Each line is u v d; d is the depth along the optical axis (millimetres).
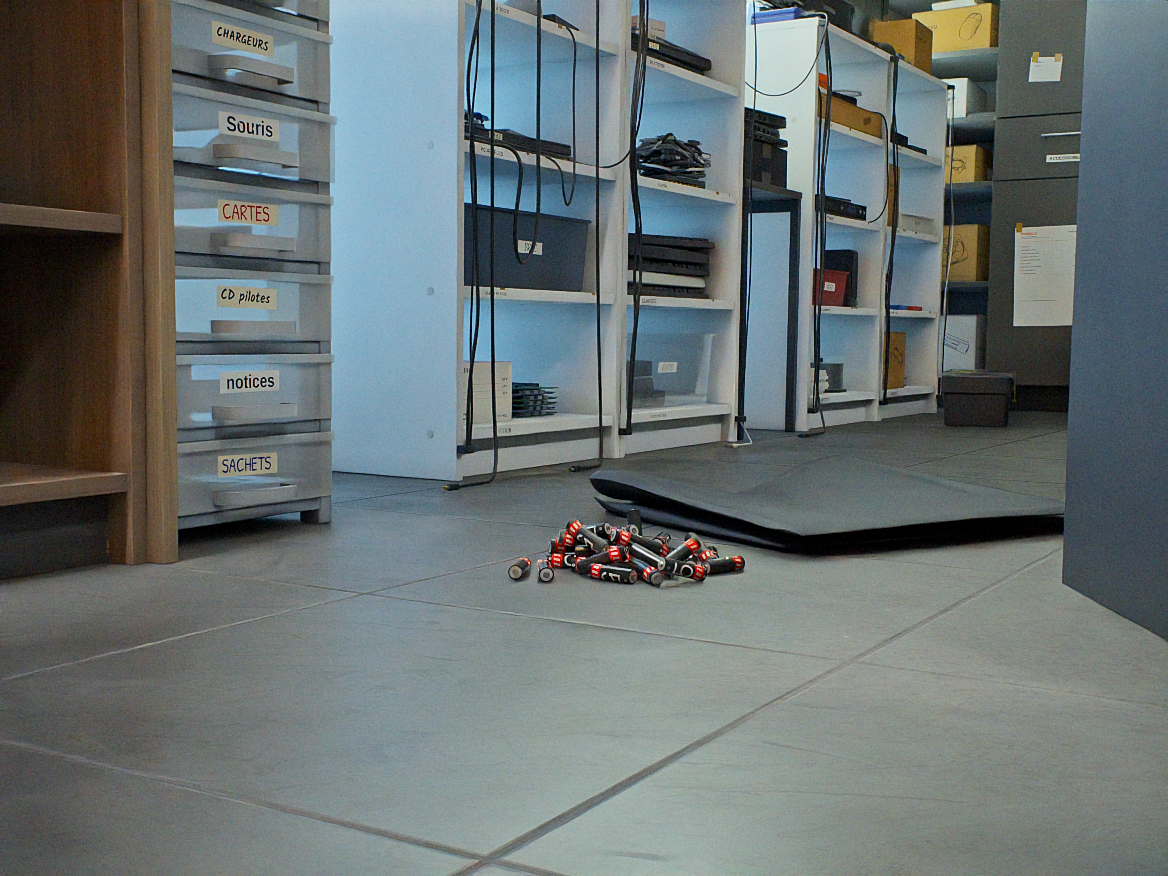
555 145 2472
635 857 629
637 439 2699
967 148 4425
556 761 767
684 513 1731
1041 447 2959
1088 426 1272
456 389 2144
